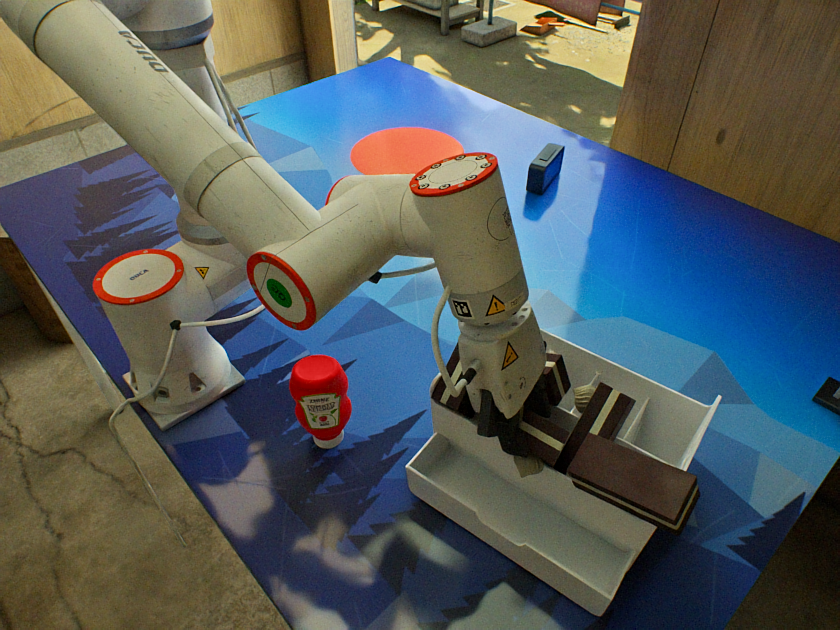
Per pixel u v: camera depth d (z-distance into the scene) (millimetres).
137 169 1461
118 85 514
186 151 511
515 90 3749
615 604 712
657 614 703
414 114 1675
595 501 676
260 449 872
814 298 1106
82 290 1133
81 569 1560
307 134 1591
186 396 894
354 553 758
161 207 1338
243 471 846
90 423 1900
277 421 909
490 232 510
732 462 853
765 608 1481
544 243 1234
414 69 1912
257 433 893
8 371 2062
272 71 2513
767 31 1246
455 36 4464
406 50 4259
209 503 810
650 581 731
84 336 1043
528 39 4410
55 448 1832
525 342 605
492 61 4101
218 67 2348
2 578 1544
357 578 735
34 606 1493
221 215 516
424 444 877
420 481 773
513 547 722
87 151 2174
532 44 4334
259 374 977
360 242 531
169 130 512
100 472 1770
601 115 3486
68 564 1570
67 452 1822
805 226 1375
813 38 1193
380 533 778
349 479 836
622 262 1187
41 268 1182
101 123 2158
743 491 819
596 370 836
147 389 885
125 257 842
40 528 1643
